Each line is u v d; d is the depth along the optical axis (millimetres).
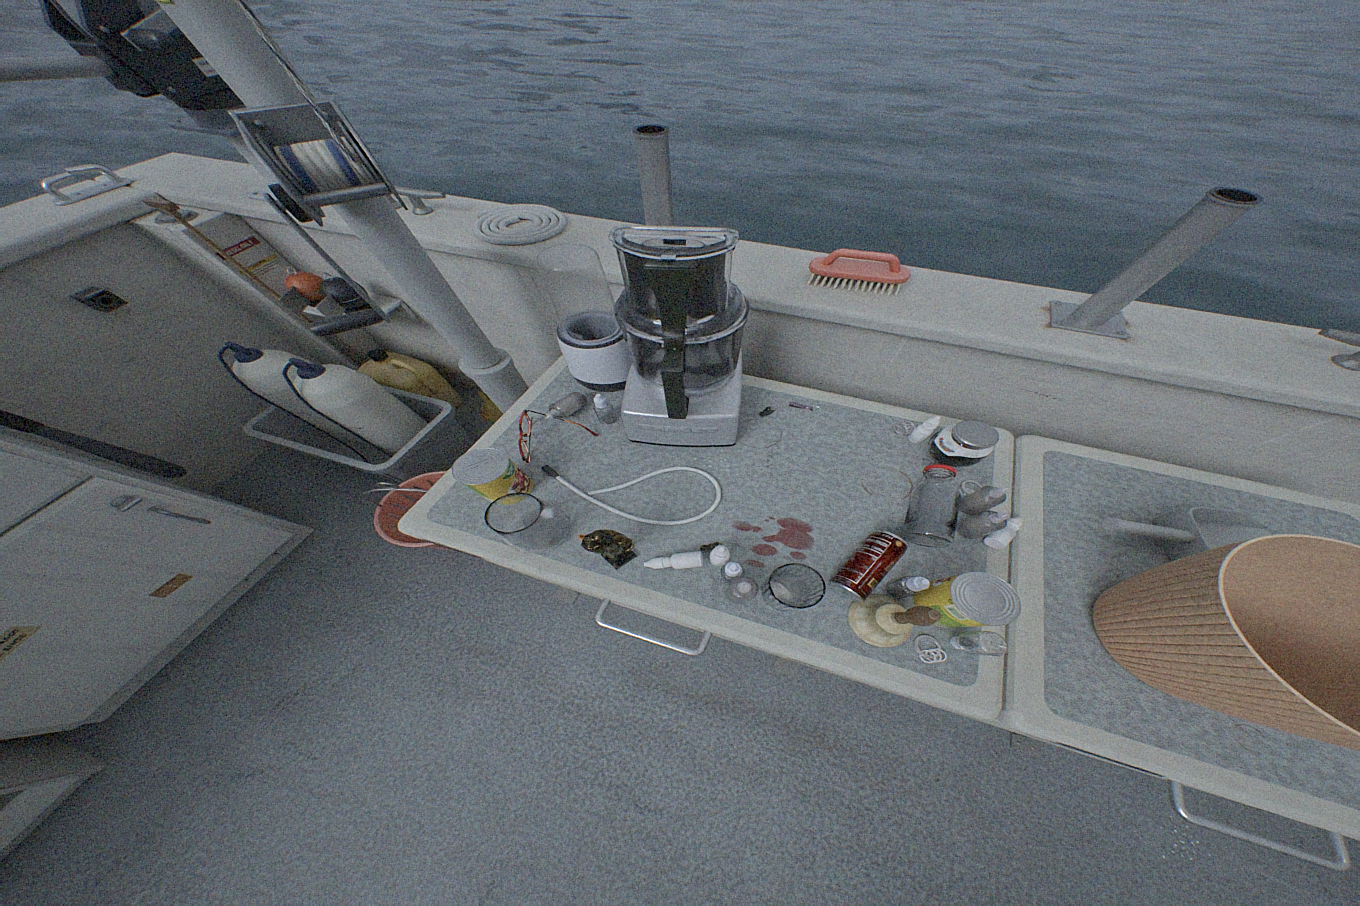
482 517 654
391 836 870
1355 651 452
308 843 863
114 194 975
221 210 986
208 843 863
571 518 653
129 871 839
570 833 873
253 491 1353
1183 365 640
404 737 969
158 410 1166
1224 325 696
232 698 1015
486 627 1110
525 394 810
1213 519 633
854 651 542
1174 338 677
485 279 970
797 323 809
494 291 1002
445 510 661
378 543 1248
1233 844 863
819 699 1014
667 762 942
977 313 715
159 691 1023
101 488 804
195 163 1078
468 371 966
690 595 583
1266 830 876
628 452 727
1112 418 793
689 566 588
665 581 595
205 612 1056
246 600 1151
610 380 759
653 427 670
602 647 1082
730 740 966
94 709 931
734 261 809
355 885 828
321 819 885
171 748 957
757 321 836
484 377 972
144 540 893
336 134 481
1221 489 684
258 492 1350
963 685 519
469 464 598
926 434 706
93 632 877
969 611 480
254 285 1107
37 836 870
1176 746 483
